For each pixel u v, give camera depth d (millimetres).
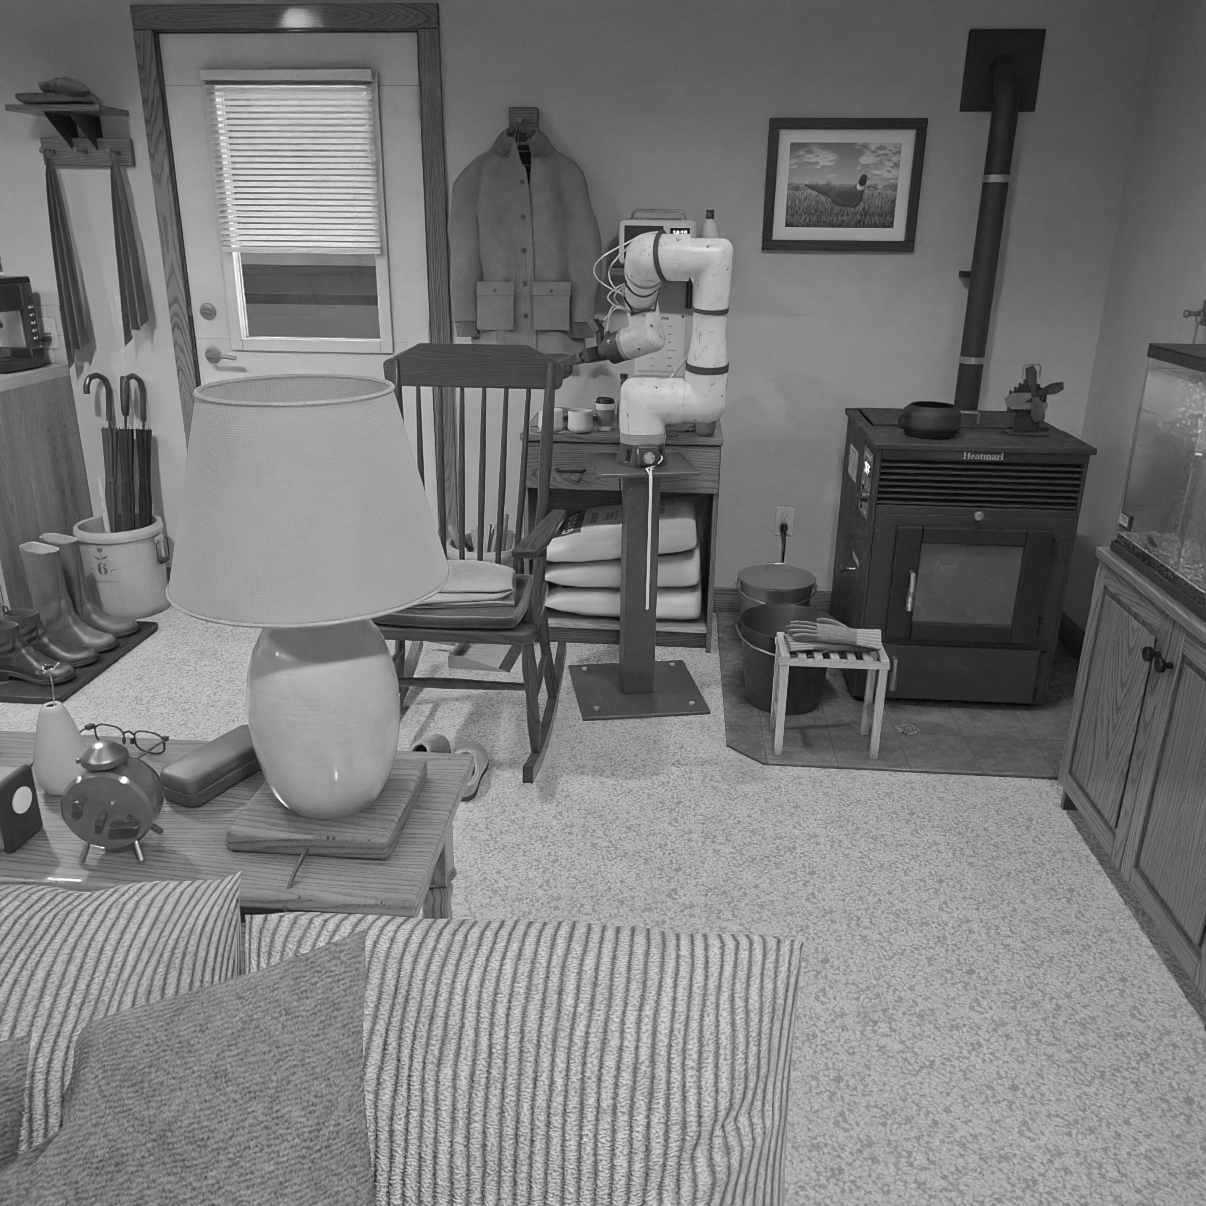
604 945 856
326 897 1155
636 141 3487
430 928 882
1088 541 3594
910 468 3021
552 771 2852
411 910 1148
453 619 2664
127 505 3958
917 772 2861
